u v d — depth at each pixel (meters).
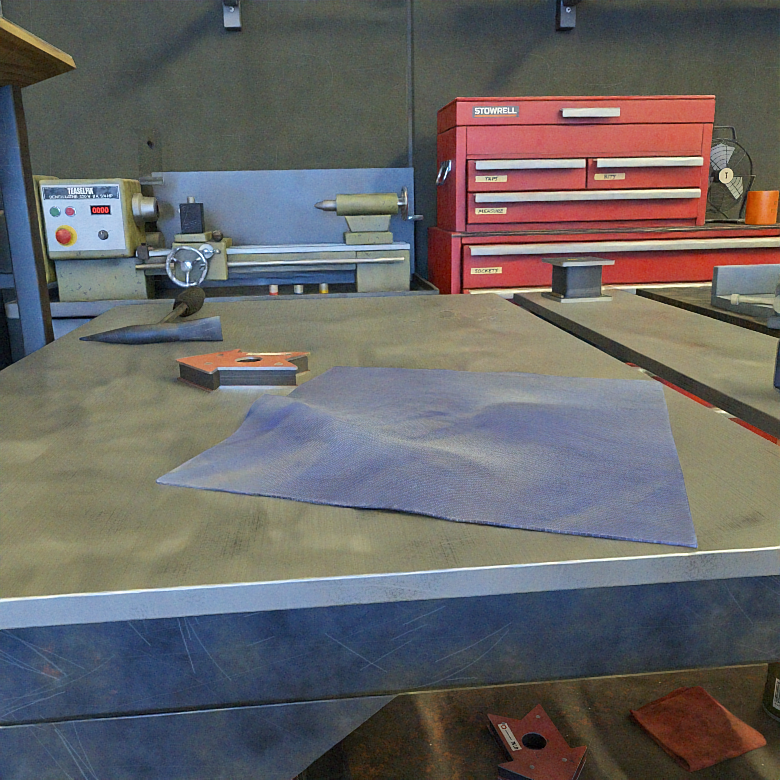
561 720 1.113
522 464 0.382
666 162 2.069
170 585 0.273
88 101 2.320
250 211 2.393
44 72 0.894
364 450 0.376
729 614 0.351
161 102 2.342
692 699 1.136
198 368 0.548
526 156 2.076
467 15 2.366
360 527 0.318
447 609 0.336
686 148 2.114
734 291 0.891
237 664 0.332
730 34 2.460
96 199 2.031
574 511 0.325
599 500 0.336
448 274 2.139
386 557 0.291
